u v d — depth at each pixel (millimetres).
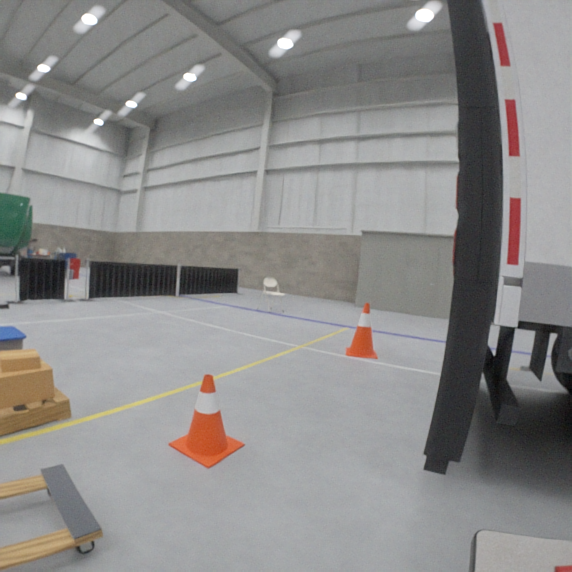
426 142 10058
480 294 1160
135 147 18805
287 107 12940
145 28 9176
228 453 1633
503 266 1108
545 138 994
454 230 9724
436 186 9986
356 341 4148
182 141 16010
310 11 8483
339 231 11785
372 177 11089
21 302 4876
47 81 11303
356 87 11286
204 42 10412
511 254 1091
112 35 9376
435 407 1241
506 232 1100
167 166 16865
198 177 15271
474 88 1131
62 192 15769
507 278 1148
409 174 10447
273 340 4601
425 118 10018
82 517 823
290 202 12843
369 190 11157
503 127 1080
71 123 15368
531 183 1041
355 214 11487
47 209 15113
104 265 6530
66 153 15523
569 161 949
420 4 7180
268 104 12826
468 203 1179
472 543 322
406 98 10361
